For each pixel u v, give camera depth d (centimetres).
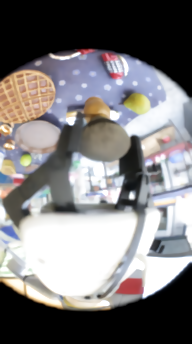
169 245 64.9
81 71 6.0
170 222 132.3
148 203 6.9
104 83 9.6
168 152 84.0
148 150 117.0
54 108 16.6
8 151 28.4
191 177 91.2
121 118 22.2
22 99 7.8
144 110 11.8
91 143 5.8
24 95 7.1
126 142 5.8
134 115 19.7
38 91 7.9
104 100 15.4
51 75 5.7
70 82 9.1
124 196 7.7
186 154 105.3
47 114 18.1
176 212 123.0
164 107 43.2
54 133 27.0
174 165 151.0
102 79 8.4
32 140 27.4
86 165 260.3
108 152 6.0
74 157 5.0
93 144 5.8
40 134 25.6
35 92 7.9
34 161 46.3
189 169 101.4
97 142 5.3
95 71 6.0
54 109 17.0
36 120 17.4
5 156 31.1
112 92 12.3
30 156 36.8
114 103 16.2
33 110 13.4
